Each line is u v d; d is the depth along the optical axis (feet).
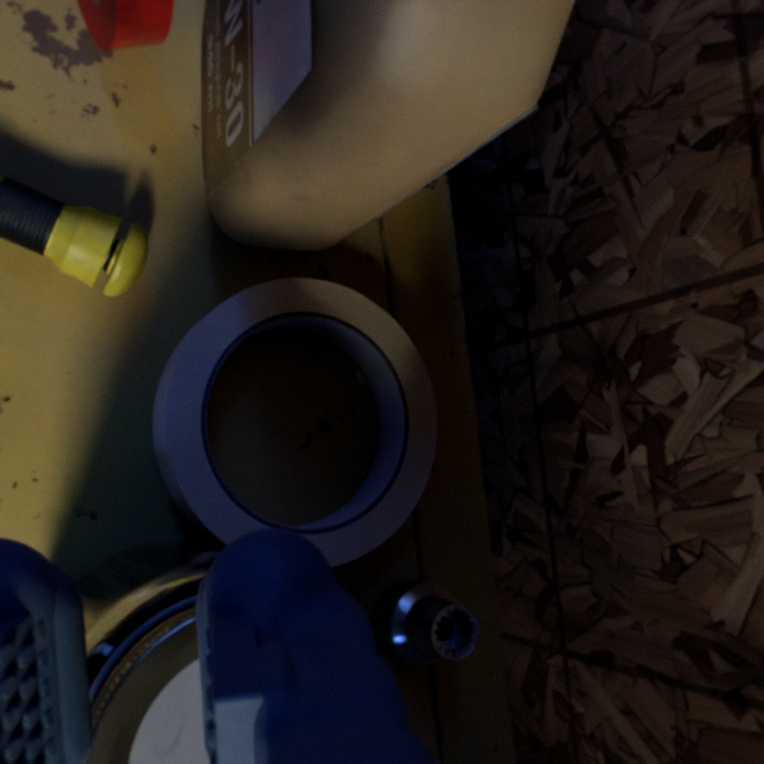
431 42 0.676
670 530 1.565
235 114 0.931
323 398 1.172
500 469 2.059
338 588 0.413
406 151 0.804
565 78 1.747
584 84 1.696
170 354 1.095
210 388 1.030
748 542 1.408
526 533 1.979
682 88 1.470
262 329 1.130
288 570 0.394
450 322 1.265
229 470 1.109
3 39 1.054
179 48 1.144
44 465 1.020
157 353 1.088
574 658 1.847
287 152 0.855
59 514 1.021
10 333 1.021
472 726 1.209
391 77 0.690
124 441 1.060
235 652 0.348
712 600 1.486
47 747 0.405
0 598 0.390
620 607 1.703
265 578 0.390
